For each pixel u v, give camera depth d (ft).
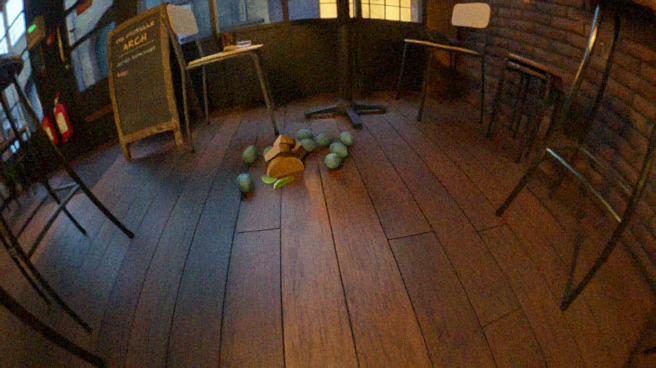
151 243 1.963
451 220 2.045
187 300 1.511
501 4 2.639
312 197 2.410
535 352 0.931
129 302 1.414
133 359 1.027
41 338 0.714
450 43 3.322
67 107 3.682
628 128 1.026
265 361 1.195
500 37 3.170
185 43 3.974
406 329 1.322
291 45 4.559
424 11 4.155
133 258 1.797
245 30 4.131
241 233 2.063
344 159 2.955
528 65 2.206
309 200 2.376
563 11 1.354
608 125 1.409
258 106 5.050
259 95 5.283
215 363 1.150
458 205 2.200
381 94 5.332
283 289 1.619
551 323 1.048
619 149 1.281
